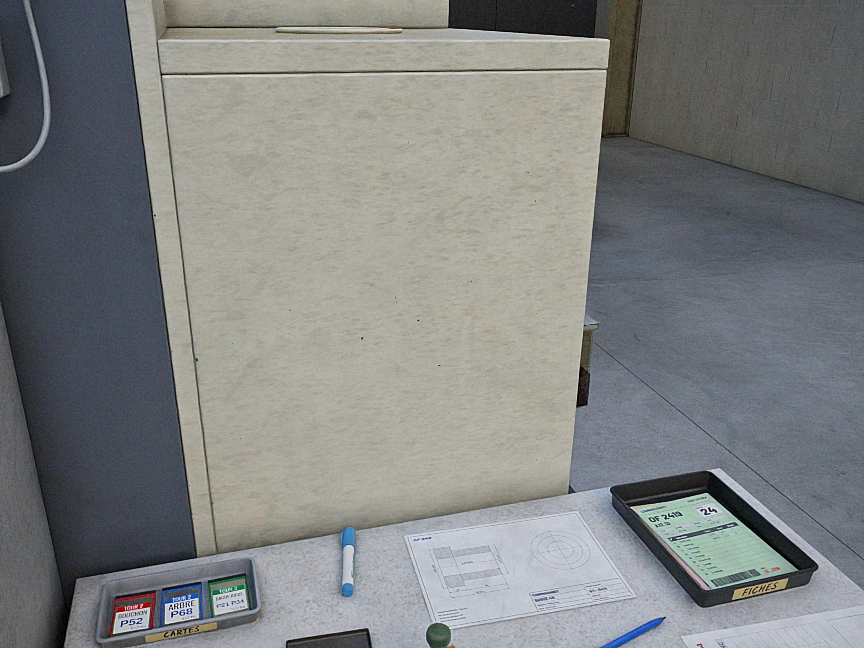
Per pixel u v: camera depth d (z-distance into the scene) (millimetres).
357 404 1168
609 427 3407
